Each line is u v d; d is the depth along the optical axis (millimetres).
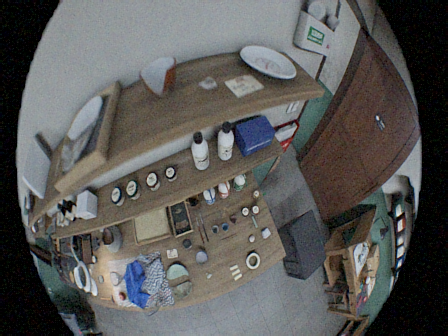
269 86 239
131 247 678
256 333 872
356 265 538
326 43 305
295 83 258
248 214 791
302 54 386
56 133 161
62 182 111
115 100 211
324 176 1422
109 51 172
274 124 699
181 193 459
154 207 431
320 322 695
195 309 1071
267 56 297
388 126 341
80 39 93
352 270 542
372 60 323
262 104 221
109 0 86
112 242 606
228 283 623
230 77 248
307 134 1738
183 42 254
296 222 1172
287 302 1045
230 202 856
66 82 122
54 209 288
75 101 176
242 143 495
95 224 365
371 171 643
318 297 960
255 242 736
